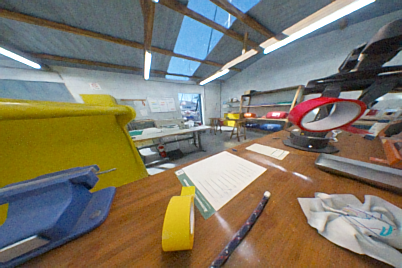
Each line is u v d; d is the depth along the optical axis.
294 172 0.324
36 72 2.085
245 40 1.991
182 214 0.151
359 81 0.187
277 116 2.712
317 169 0.333
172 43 2.095
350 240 0.144
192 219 0.189
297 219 0.191
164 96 3.560
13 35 1.539
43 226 0.156
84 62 2.213
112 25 1.592
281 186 0.271
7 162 0.311
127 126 3.212
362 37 1.655
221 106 5.095
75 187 0.218
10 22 1.380
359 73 0.184
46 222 0.161
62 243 0.171
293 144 0.535
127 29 1.675
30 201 0.181
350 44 1.759
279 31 2.009
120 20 1.539
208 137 3.092
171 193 0.267
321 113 0.459
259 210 0.205
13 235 0.145
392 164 0.328
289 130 0.863
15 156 0.326
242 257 0.146
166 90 3.519
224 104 4.865
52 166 0.407
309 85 0.233
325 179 0.288
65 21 1.459
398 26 0.125
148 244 0.166
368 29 1.597
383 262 0.135
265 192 0.250
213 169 0.362
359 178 0.268
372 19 1.549
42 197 0.188
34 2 1.226
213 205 0.227
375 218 0.158
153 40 1.945
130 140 0.893
